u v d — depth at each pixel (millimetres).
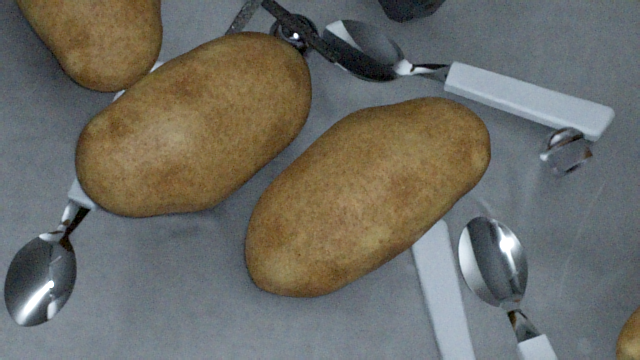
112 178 765
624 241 826
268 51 800
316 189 769
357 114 796
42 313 788
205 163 774
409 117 787
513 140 845
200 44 857
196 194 781
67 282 790
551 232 826
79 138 775
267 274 777
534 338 786
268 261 774
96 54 798
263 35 811
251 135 786
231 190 794
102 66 800
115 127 768
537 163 841
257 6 844
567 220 829
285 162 833
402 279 811
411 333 800
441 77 845
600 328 806
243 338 794
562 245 823
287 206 771
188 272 806
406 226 774
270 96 791
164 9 864
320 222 764
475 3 876
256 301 802
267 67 794
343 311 803
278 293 783
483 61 863
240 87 783
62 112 837
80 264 804
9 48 850
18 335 788
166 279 804
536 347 784
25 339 787
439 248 809
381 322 801
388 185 768
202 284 804
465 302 808
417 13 853
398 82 855
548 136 825
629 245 825
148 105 770
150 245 811
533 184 836
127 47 802
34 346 786
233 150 781
